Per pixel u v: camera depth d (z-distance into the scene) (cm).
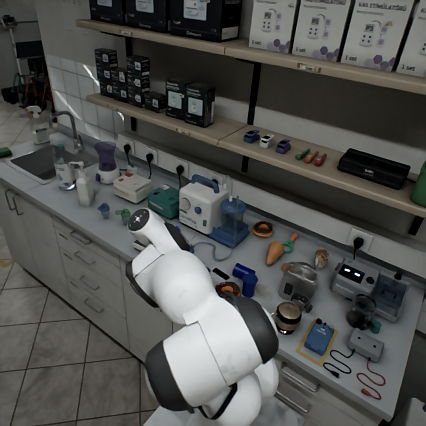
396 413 178.6
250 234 164.5
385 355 114.8
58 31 207.8
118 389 190.6
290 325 114.6
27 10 596.2
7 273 256.5
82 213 170.8
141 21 142.5
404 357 114.6
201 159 182.4
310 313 127.5
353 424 113.8
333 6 102.9
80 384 191.7
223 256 150.6
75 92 223.0
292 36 114.7
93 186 192.2
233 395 54.0
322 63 105.7
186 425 103.7
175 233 89.2
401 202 107.1
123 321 186.5
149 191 183.7
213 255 150.8
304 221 154.2
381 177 113.8
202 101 143.2
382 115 123.7
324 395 116.2
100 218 168.2
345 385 105.5
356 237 141.6
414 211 105.8
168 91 152.0
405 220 134.6
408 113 118.7
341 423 117.2
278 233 166.4
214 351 50.6
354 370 109.7
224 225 165.6
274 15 113.6
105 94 176.9
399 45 97.5
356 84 124.4
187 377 49.9
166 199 168.6
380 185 115.1
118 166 213.2
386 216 138.3
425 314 140.8
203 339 51.7
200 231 160.5
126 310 178.5
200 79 162.7
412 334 122.4
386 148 127.6
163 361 51.0
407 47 96.9
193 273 57.4
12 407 179.9
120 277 166.9
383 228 140.0
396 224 137.3
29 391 187.0
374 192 111.0
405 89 93.7
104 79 171.8
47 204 175.4
